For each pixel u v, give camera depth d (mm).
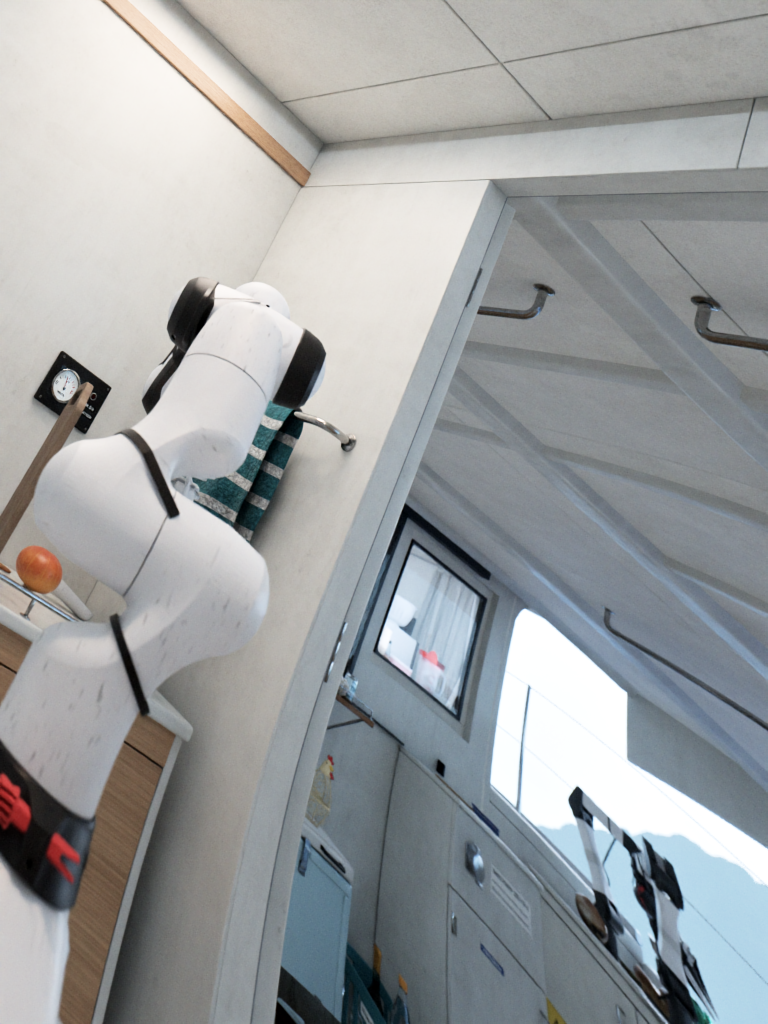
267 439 1554
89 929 1213
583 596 4718
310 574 1388
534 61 1595
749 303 1838
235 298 1096
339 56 1911
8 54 1833
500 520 4431
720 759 5523
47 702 740
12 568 1669
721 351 2044
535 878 4728
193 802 1295
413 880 4580
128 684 752
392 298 1682
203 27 2118
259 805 1236
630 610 4377
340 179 2094
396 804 4756
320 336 1760
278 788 1255
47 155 1843
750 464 2429
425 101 1875
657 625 4296
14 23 1852
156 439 868
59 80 1886
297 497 1517
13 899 675
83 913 1211
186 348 1104
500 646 5400
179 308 1100
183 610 773
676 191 1442
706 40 1351
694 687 4783
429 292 1620
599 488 3246
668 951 4782
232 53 2148
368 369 1601
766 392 2078
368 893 4635
